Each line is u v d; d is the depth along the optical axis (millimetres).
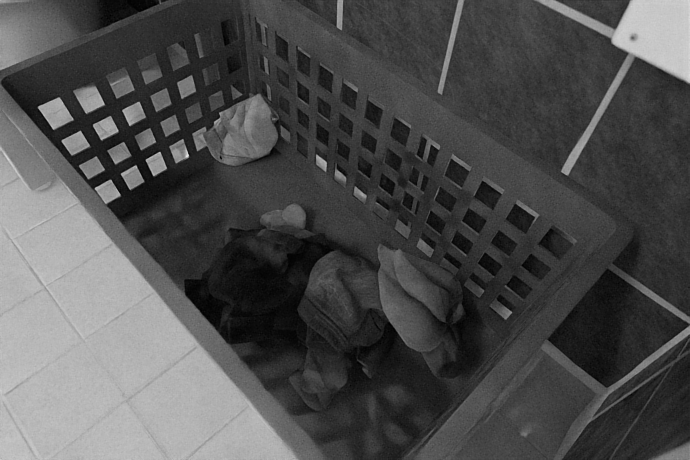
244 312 555
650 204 439
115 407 589
